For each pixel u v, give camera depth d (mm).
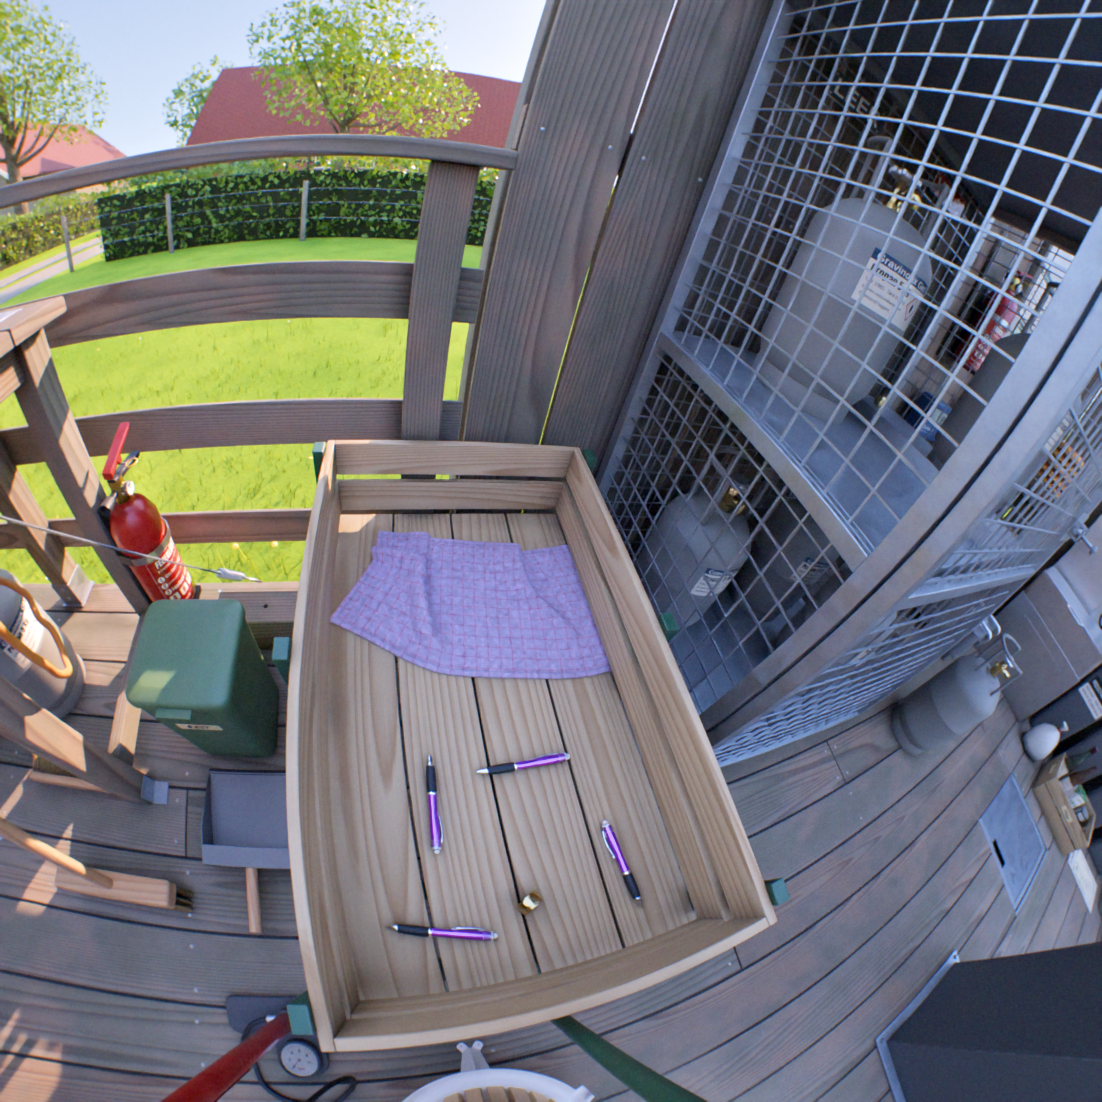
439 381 686
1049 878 752
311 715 447
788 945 665
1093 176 215
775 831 878
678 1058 467
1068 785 979
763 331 671
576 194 561
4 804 355
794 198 577
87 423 524
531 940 425
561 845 524
